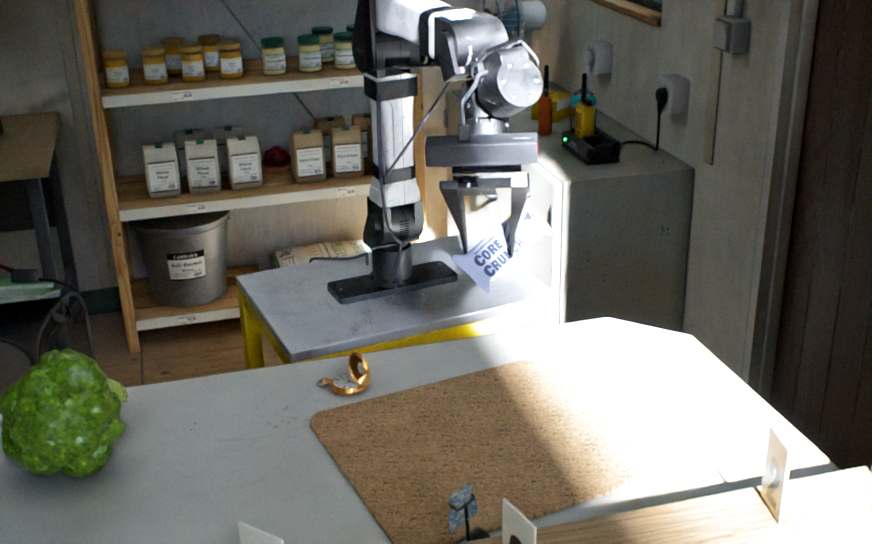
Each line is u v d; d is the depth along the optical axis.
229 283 3.670
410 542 1.074
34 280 2.708
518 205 1.235
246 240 3.792
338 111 3.696
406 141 1.528
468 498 1.043
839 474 1.101
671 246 2.627
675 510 1.052
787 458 0.996
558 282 2.585
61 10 3.329
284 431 1.282
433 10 1.303
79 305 2.815
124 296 3.378
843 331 2.159
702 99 2.484
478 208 3.128
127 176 3.571
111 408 1.170
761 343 2.410
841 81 2.063
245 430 1.287
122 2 3.373
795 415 2.373
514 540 0.931
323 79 3.267
